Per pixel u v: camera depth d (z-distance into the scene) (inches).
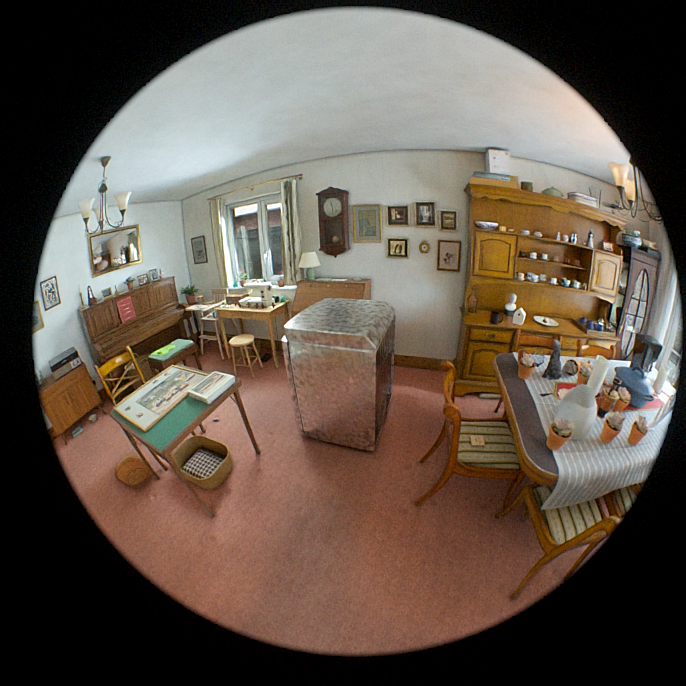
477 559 34.80
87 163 27.29
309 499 54.02
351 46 21.88
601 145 31.42
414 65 26.89
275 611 25.21
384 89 37.12
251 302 110.74
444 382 46.49
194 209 117.11
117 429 65.64
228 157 70.47
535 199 63.80
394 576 34.44
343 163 88.60
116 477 43.01
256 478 58.98
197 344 142.23
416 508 50.60
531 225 75.86
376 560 38.46
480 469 41.79
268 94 35.23
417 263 96.80
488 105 36.96
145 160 46.98
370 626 23.33
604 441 26.56
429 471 61.10
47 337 48.22
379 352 61.55
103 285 79.30
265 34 15.63
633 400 30.30
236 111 39.42
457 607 24.79
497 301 91.50
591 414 28.00
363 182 89.87
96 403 66.57
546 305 84.91
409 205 88.72
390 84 34.83
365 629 22.67
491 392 88.57
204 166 72.92
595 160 42.31
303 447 71.26
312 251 104.29
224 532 41.68
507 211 77.17
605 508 32.07
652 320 55.92
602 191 57.71
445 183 81.21
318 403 66.26
